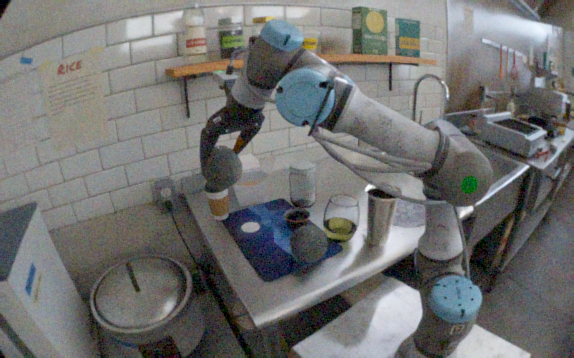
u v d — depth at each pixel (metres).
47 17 0.540
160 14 0.744
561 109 1.874
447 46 1.445
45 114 0.656
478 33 1.569
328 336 0.573
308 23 1.004
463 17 1.436
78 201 0.810
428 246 0.481
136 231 0.965
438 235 0.461
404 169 0.316
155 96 0.842
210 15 0.826
